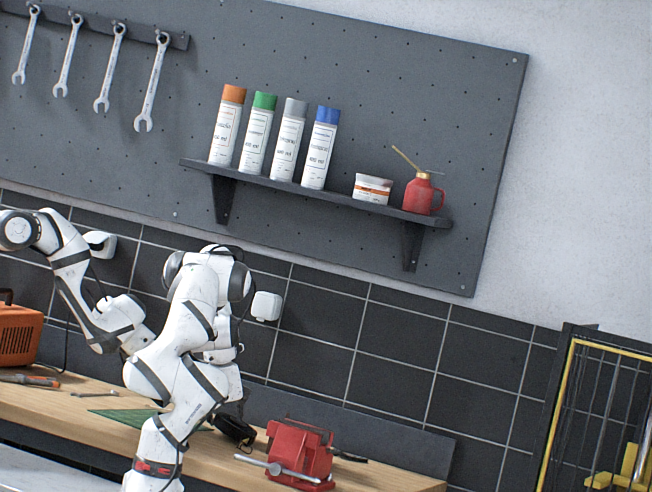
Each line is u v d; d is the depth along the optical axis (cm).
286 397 564.2
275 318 565.5
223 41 572.8
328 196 542.9
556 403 499.5
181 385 462.4
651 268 528.9
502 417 542.7
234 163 571.0
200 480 503.3
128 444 504.2
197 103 575.6
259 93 556.5
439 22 551.9
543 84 540.6
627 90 532.0
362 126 556.6
